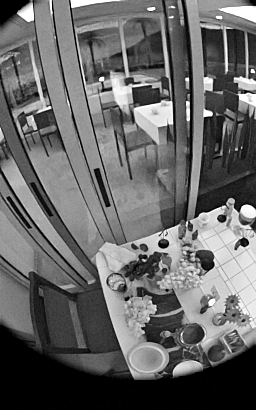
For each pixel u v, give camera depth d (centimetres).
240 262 71.0
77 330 102.5
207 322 52.3
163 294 66.5
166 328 53.4
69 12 35.6
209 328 49.8
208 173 144.6
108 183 79.0
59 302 69.2
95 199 80.3
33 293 56.5
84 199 79.7
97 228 93.2
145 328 54.4
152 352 44.0
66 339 52.9
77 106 55.8
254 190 156.8
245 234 82.8
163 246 86.0
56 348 42.5
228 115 279.8
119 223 94.5
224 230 87.5
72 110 56.4
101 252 86.4
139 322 53.4
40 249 88.2
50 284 72.9
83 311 81.6
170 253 82.9
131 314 52.4
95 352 60.2
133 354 40.3
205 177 137.1
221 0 206.8
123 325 56.2
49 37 38.7
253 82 429.9
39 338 39.4
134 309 54.6
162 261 74.0
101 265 80.8
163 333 45.0
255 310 49.5
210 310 56.5
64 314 66.2
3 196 63.1
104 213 87.5
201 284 67.4
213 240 84.1
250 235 81.3
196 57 57.0
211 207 142.7
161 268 77.2
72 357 79.7
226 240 82.5
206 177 137.7
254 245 76.3
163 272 68.6
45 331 93.4
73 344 54.2
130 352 41.4
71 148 63.5
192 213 111.1
